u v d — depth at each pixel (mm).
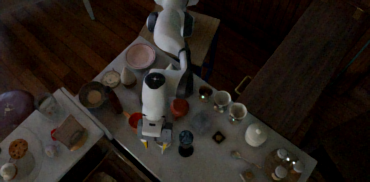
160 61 1613
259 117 1401
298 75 1494
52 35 2956
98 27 2953
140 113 1364
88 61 2753
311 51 1560
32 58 2831
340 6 1700
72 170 1296
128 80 1472
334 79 2271
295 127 1357
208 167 1303
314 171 2072
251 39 2688
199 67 1801
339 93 2330
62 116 1323
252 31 2599
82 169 1376
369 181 1606
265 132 1291
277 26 2353
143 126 993
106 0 3135
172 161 1332
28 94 1761
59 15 3088
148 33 1945
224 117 1417
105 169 1450
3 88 2684
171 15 1229
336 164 1694
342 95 2349
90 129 1280
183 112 1369
